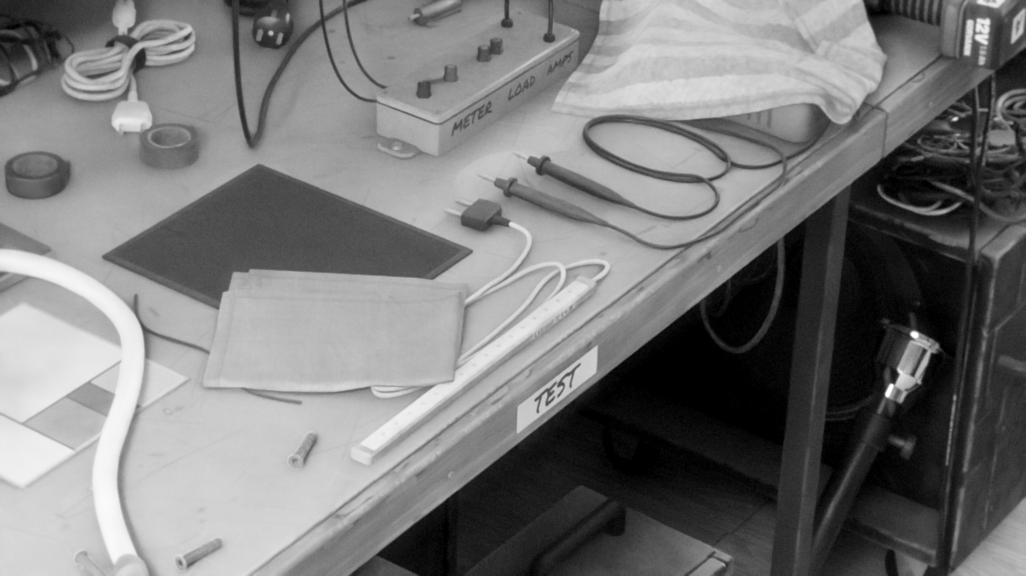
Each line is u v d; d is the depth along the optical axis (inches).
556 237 89.89
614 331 86.04
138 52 98.19
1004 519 130.39
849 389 124.05
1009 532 129.52
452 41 101.85
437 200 91.71
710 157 94.86
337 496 77.26
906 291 118.68
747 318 126.55
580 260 88.69
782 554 109.61
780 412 126.49
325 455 78.94
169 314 85.12
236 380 81.48
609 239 89.89
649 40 98.27
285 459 78.71
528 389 82.57
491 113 96.14
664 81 97.08
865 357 123.33
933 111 101.78
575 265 88.19
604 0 102.69
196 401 81.08
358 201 91.49
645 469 131.68
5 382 81.45
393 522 78.46
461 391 81.68
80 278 85.08
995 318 113.90
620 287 87.34
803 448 106.56
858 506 123.12
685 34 98.93
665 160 94.58
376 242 89.01
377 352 82.84
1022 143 115.22
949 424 115.00
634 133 96.18
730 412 128.17
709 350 127.50
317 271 87.35
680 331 127.59
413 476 78.53
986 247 112.28
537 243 89.52
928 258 117.52
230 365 82.30
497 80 95.85
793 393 105.68
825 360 104.80
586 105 97.65
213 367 82.16
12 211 90.20
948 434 115.28
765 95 95.37
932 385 120.30
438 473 79.69
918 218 114.12
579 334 84.94
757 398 126.99
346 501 77.14
